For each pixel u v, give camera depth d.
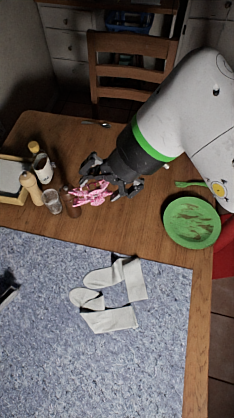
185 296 0.687
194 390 0.587
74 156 0.945
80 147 0.967
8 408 0.578
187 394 0.584
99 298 0.681
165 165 0.425
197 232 0.774
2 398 0.587
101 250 0.758
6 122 1.579
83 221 0.811
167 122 0.323
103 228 0.797
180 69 0.296
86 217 0.818
